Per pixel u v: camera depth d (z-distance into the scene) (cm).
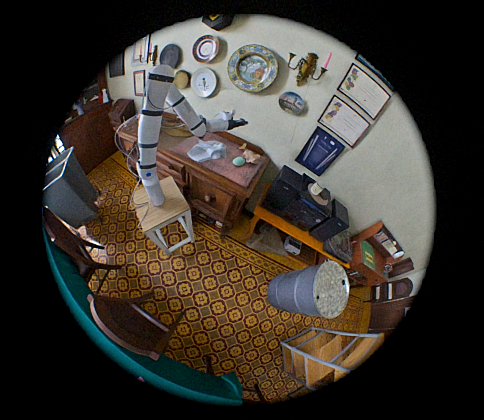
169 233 135.4
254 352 86.9
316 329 101.4
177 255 125.9
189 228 102.7
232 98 76.8
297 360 68.4
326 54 29.6
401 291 88.1
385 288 114.6
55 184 38.8
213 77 65.0
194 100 86.6
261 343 94.2
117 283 87.3
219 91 75.0
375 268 87.6
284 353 85.3
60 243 28.4
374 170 63.8
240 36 36.6
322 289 73.0
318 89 49.7
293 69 42.8
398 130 34.3
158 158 88.9
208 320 99.0
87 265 52.4
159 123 37.9
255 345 92.0
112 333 17.6
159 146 77.4
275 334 102.3
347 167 76.0
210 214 112.2
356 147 62.4
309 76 45.9
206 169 76.0
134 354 26.9
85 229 96.3
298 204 83.1
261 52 42.1
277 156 99.6
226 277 128.0
